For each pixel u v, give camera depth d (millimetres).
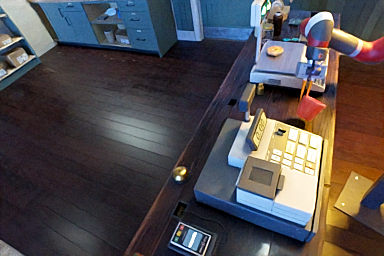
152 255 816
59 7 3763
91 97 3146
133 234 1793
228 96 1345
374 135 2080
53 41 4553
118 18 3650
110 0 3213
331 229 1606
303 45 1384
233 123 1040
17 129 2915
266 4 1108
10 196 2205
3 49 3805
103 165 2305
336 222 1632
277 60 1315
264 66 1294
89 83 3400
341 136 2129
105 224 1881
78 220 1938
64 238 1844
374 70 2695
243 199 752
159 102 2866
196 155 1085
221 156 925
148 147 2380
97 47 4211
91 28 3818
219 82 2967
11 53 3731
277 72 1250
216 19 3540
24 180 2318
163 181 2075
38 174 2347
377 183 1485
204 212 894
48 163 2431
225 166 891
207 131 1180
